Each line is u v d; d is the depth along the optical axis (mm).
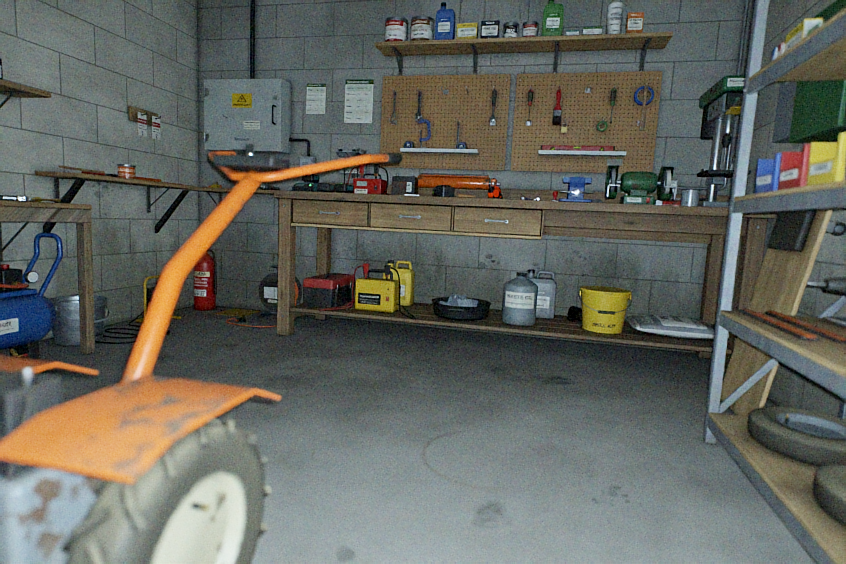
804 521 1176
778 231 2144
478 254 3491
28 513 750
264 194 3820
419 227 2902
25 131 2634
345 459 1603
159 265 3603
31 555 760
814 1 2273
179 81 3665
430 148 3372
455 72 3404
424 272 3593
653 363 2941
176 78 3634
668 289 3232
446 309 2947
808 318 1710
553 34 3051
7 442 702
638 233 3159
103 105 3069
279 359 2651
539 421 1989
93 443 694
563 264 3366
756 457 1494
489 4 3310
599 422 2011
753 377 1818
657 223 2630
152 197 3494
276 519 1275
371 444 1716
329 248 3670
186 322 3400
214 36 3784
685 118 3113
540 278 3217
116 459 666
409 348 3003
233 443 882
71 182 2902
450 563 1143
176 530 809
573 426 1957
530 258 3412
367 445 1707
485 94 3350
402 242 3608
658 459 1714
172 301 1112
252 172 1398
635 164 3181
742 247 2570
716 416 1809
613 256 3289
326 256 3633
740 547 1259
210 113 3694
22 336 2299
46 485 774
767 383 1977
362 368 2565
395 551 1175
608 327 2830
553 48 3181
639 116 3149
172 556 798
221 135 3692
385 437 1776
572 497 1446
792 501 1258
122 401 814
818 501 1222
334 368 2542
